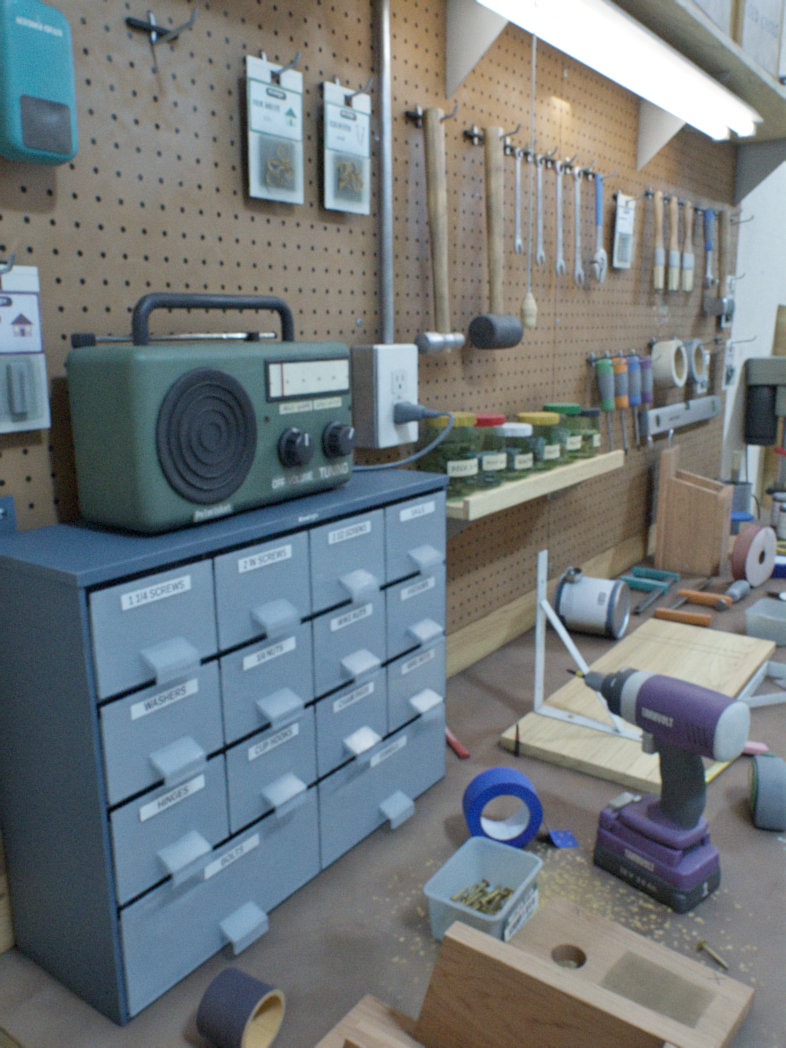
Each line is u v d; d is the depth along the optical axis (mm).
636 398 1870
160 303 769
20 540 748
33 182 753
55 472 806
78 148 784
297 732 875
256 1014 737
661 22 1418
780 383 2773
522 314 1094
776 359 2765
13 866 805
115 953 723
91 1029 739
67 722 696
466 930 661
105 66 796
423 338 1192
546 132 1493
